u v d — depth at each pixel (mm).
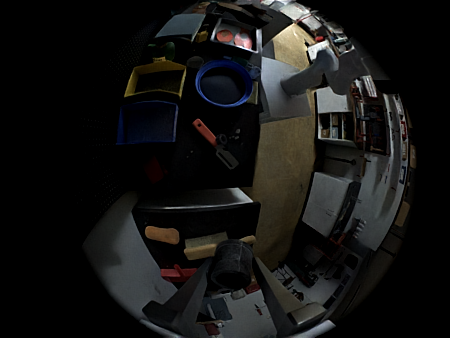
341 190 1321
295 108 589
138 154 236
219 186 366
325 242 1607
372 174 1021
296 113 601
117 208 183
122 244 154
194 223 359
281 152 1523
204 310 813
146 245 289
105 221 112
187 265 389
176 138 277
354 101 825
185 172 311
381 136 728
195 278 51
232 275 86
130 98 142
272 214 1762
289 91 512
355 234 1144
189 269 392
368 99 759
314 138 1801
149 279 203
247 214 442
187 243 342
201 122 283
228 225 419
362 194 1218
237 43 231
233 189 595
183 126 277
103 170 117
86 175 57
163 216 307
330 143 1824
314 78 329
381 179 819
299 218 2216
